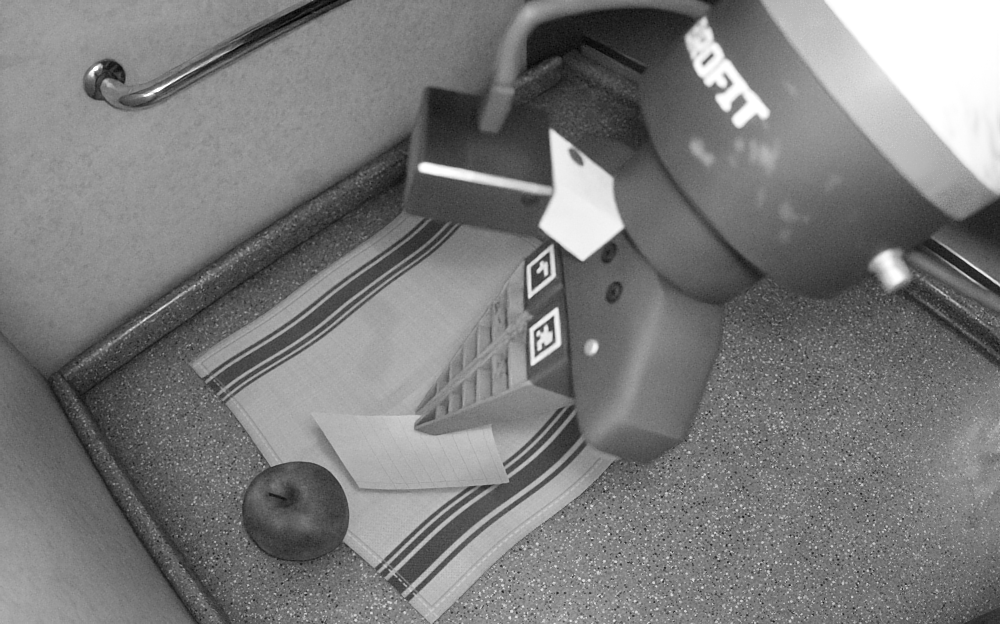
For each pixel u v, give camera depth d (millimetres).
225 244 642
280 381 600
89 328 586
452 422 355
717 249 231
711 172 201
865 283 628
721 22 200
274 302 649
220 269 634
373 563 508
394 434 397
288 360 612
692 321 244
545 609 485
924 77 158
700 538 507
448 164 218
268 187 637
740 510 517
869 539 495
